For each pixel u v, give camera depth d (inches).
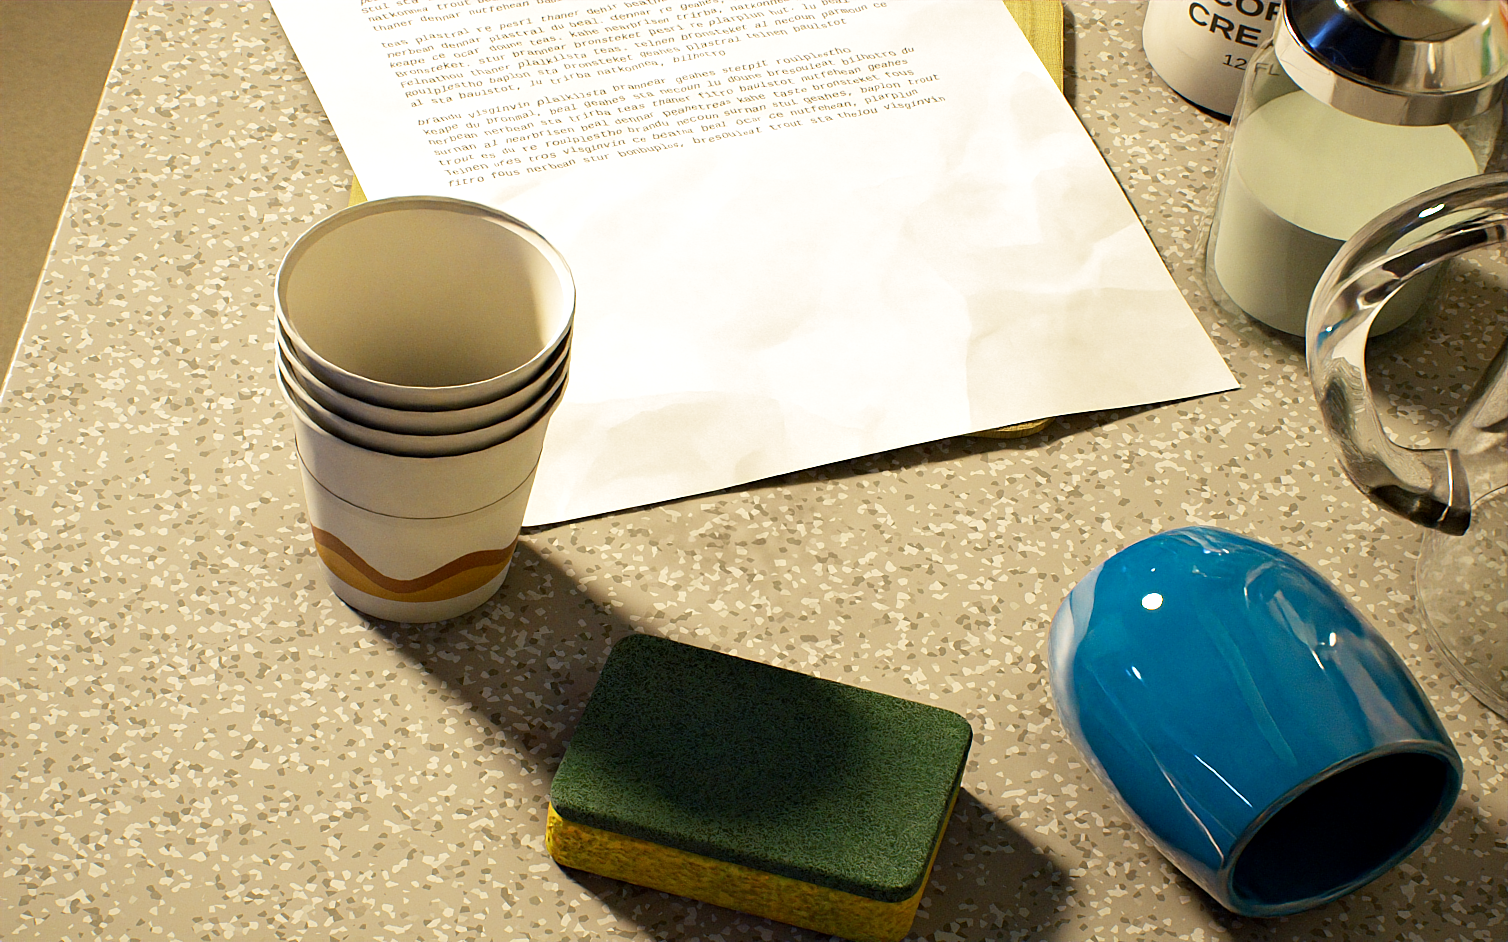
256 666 41.26
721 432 43.80
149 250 45.19
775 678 40.15
